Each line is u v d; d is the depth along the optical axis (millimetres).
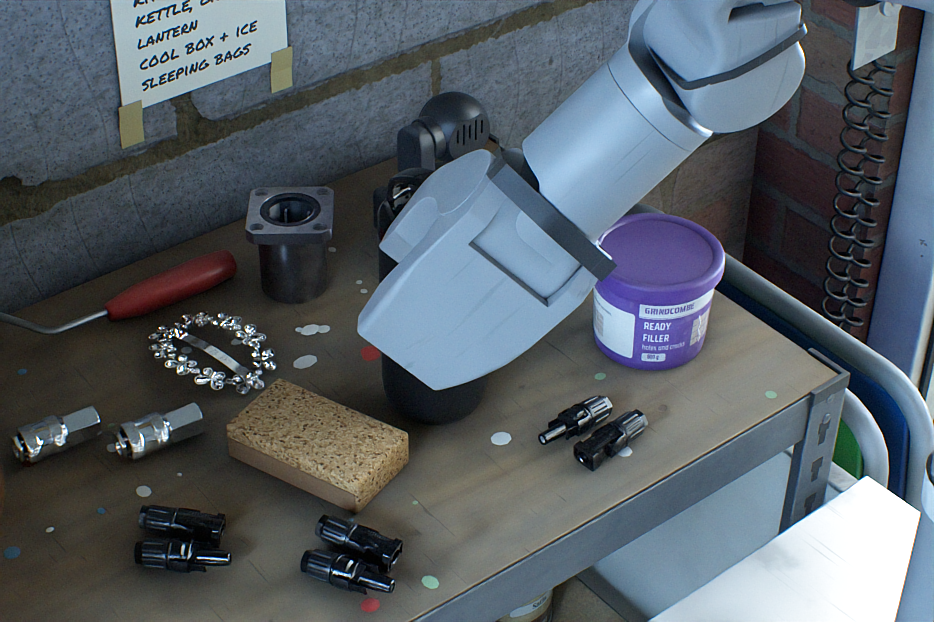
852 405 1351
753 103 843
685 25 829
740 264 1504
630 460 1164
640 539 1596
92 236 1321
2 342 1265
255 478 1148
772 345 1266
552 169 870
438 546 1098
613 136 854
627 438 1161
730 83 825
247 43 1320
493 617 1100
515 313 903
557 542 1103
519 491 1139
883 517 1103
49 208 1281
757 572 1065
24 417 1196
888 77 1629
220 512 1121
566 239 879
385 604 1056
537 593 1119
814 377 1236
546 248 886
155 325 1283
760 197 1851
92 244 1325
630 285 1192
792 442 1239
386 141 1473
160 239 1367
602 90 858
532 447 1175
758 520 1411
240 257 1354
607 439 1156
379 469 1123
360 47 1400
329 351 1259
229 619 1045
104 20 1228
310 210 1296
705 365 1247
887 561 1071
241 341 1267
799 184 1792
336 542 1083
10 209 1258
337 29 1374
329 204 1288
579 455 1158
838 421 1264
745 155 1820
